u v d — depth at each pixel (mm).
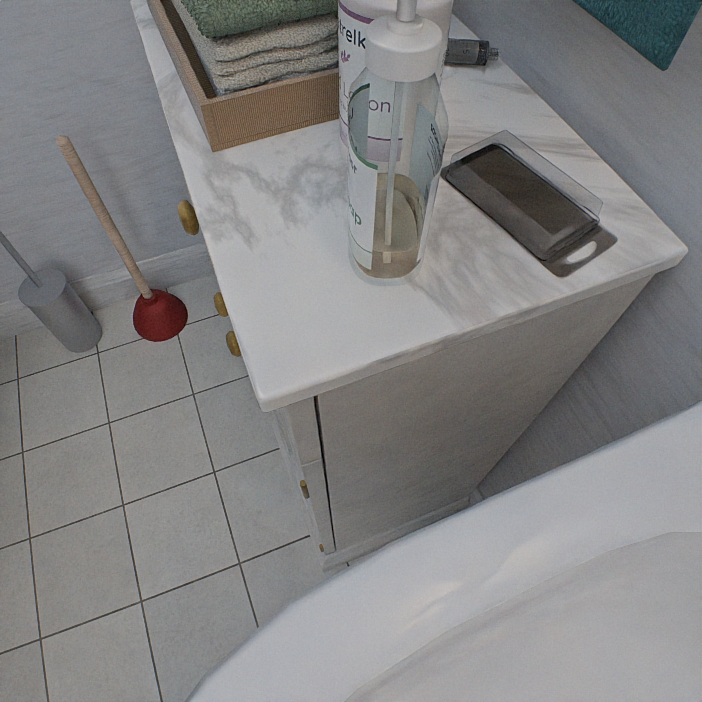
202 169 368
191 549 977
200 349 1213
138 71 852
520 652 260
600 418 521
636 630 262
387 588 170
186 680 860
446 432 510
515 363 415
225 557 970
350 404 350
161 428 1107
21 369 1180
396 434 450
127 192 1044
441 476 693
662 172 354
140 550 974
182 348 1214
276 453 1081
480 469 769
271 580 950
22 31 730
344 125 343
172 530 995
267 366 283
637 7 247
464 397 437
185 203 459
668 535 187
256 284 313
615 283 329
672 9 230
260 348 289
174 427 1109
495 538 179
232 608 923
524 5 425
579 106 408
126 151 967
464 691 254
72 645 883
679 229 357
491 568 174
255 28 334
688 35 299
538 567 175
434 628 165
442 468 651
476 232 338
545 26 411
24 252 1061
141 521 1003
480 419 520
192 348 1214
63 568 952
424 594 169
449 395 417
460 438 554
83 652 878
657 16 239
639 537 182
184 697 846
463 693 254
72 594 928
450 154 379
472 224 341
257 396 275
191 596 932
